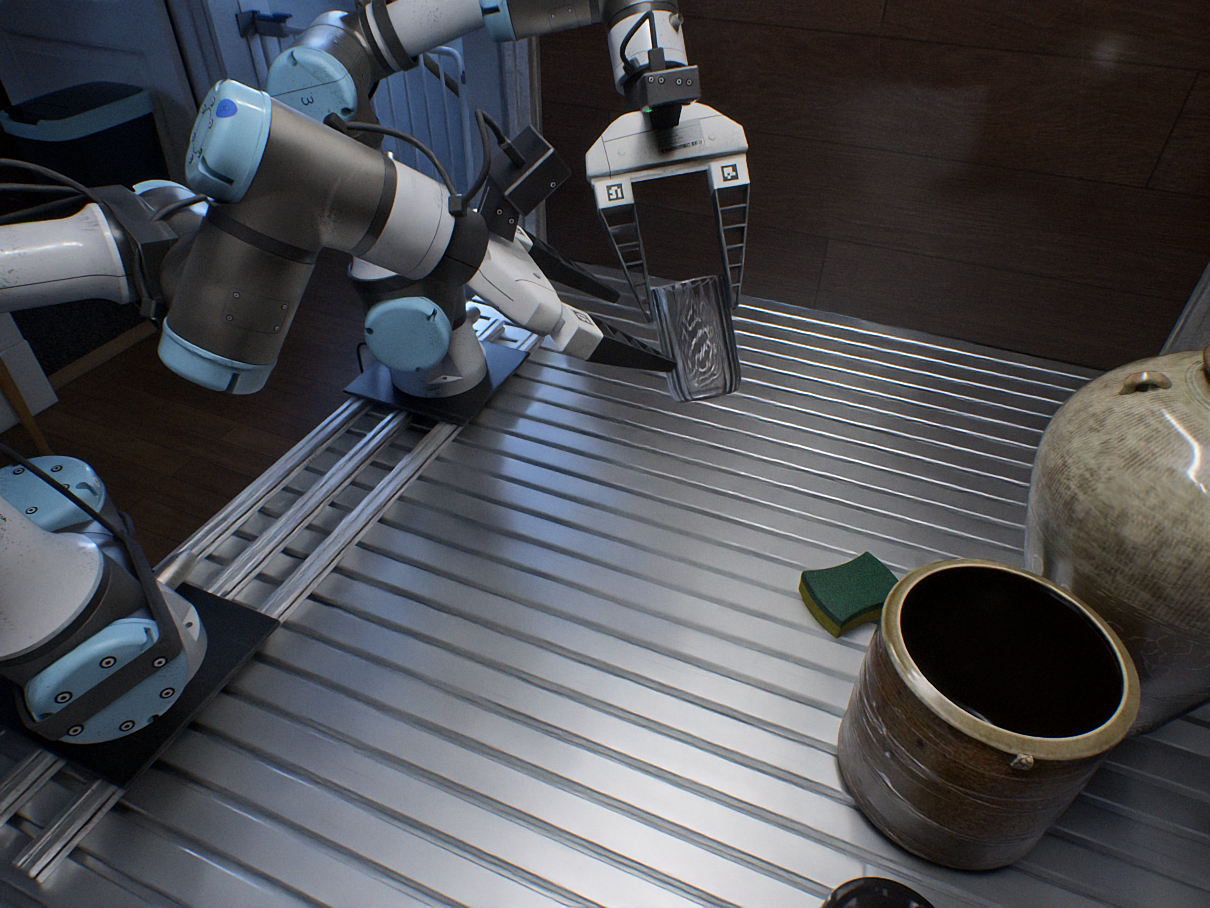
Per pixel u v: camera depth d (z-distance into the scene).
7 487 0.582
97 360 2.418
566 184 1.309
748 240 1.243
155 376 2.366
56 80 2.749
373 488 0.938
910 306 1.204
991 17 0.954
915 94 1.034
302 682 0.730
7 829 0.624
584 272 0.664
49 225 0.480
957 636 0.668
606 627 0.785
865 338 1.204
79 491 0.581
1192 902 0.596
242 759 0.672
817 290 1.247
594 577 0.832
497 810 0.654
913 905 0.578
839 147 1.109
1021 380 1.127
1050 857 0.619
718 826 0.634
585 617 0.792
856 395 1.090
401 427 1.009
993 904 0.597
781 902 0.592
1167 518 0.520
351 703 0.714
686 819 0.638
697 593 0.822
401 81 3.285
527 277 0.513
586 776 0.665
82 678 0.490
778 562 0.861
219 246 0.436
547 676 0.739
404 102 3.339
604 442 1.004
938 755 0.533
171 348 0.454
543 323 0.515
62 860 0.606
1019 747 0.497
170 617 0.544
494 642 0.767
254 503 0.896
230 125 0.403
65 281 0.482
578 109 1.224
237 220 0.431
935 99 1.028
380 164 0.462
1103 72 0.943
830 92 1.072
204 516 1.919
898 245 1.157
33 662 0.477
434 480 0.948
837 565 0.850
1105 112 0.966
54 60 2.695
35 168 0.502
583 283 0.654
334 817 0.635
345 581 0.823
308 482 0.939
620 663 0.751
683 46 0.664
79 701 0.497
